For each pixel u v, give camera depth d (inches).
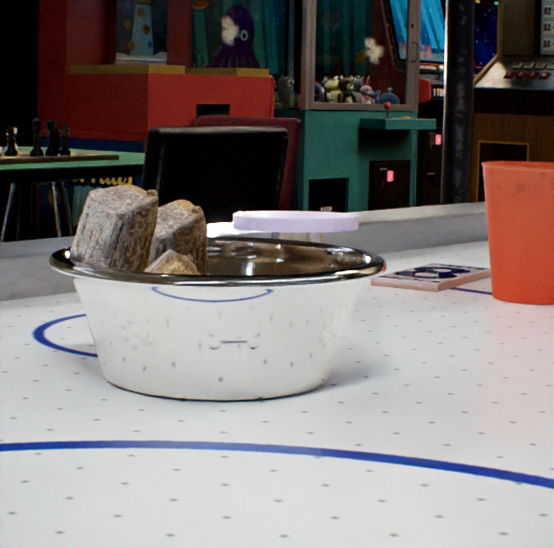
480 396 23.53
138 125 198.36
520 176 33.62
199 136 97.02
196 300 21.79
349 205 229.06
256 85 214.51
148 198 23.50
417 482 18.14
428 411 22.33
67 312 31.55
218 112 214.07
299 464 18.94
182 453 19.38
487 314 32.63
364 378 24.89
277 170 105.63
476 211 49.44
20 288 33.36
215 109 215.34
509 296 34.58
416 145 242.13
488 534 15.94
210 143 98.25
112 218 22.83
